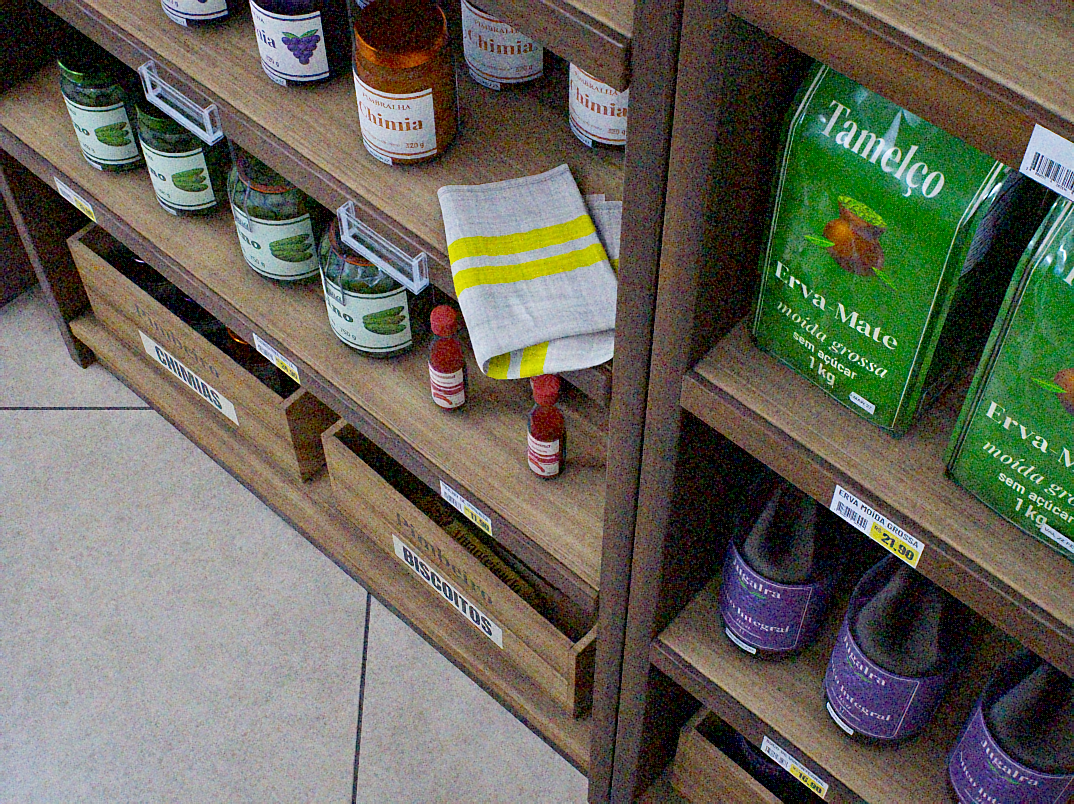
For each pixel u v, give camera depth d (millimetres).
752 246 916
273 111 1173
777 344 933
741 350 956
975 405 835
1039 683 995
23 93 1635
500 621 1578
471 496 1331
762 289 913
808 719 1204
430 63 1075
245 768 1676
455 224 1081
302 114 1170
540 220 1092
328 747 1690
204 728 1704
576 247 1076
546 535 1306
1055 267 735
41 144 1589
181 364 1804
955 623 1044
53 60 1667
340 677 1740
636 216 880
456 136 1155
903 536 886
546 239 1081
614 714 1422
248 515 1869
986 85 636
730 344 959
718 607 1264
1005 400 812
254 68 1201
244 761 1681
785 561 1100
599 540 1302
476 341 1032
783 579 1117
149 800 1655
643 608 1222
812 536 1084
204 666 1749
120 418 1957
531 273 1062
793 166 818
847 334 874
